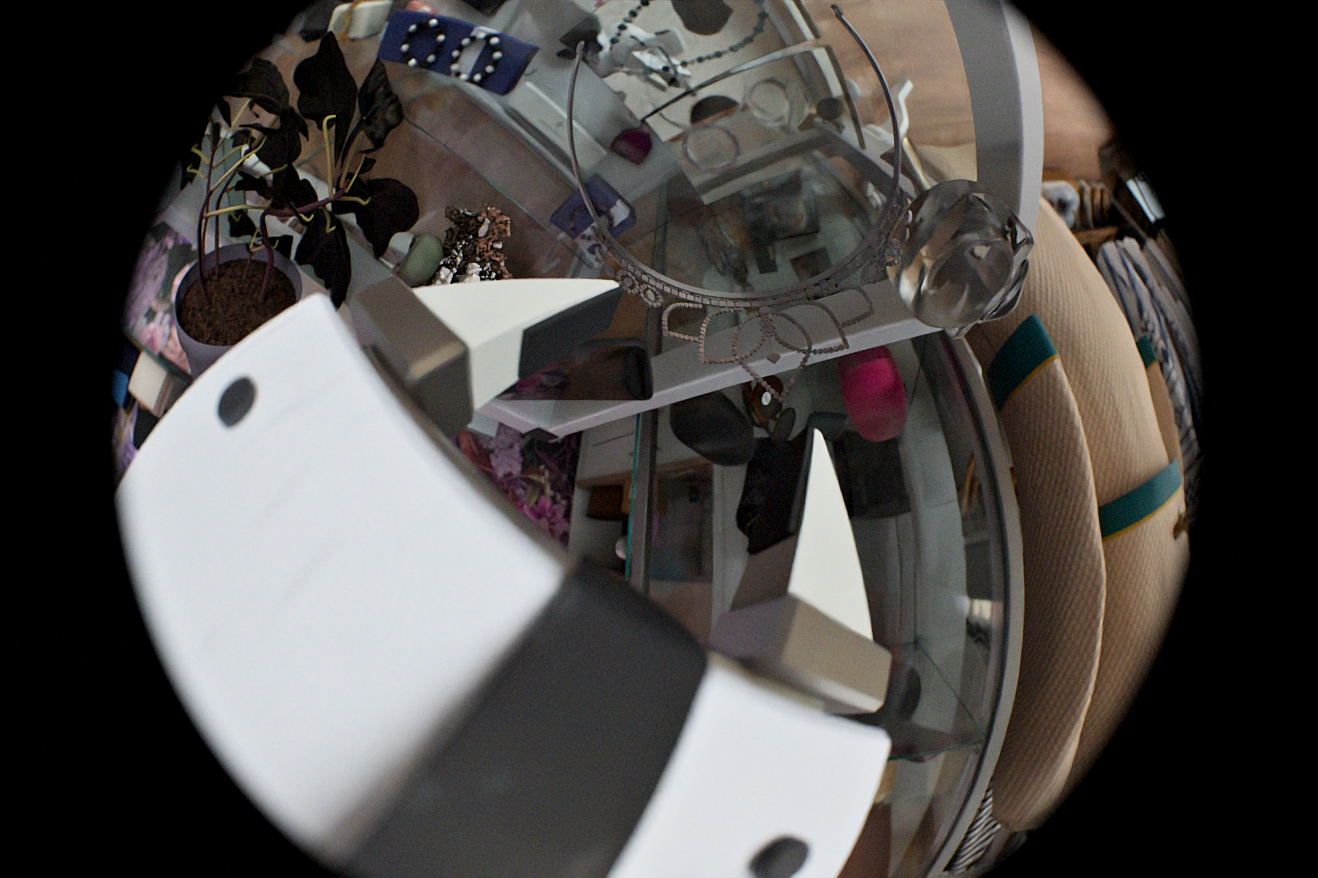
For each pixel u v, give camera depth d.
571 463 1.382
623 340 0.201
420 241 0.098
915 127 0.424
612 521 1.496
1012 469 0.397
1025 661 0.089
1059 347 0.118
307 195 0.052
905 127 0.356
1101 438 0.076
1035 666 0.071
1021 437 0.153
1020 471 0.158
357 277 0.129
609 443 1.344
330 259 0.095
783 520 0.052
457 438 0.979
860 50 0.278
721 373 0.237
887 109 0.415
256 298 0.058
